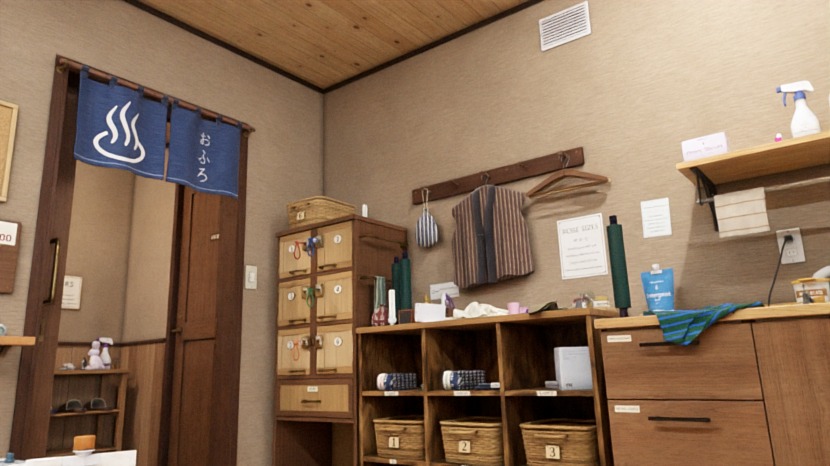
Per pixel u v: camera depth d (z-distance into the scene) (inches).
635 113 98.69
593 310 82.06
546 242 104.70
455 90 122.88
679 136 93.73
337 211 124.02
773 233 83.71
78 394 150.96
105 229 163.46
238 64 128.60
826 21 84.07
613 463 79.03
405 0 113.83
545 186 104.60
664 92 96.32
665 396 71.00
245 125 124.17
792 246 81.82
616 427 73.85
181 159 110.70
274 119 134.20
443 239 118.52
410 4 115.07
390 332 106.58
